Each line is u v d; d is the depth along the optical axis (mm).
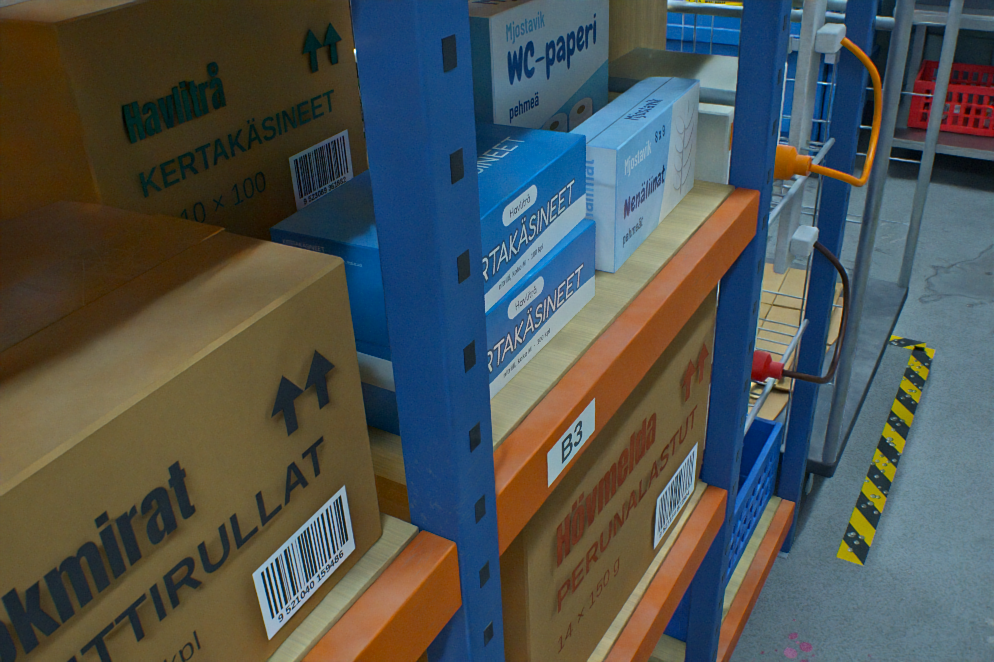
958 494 1840
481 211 564
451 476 484
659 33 1356
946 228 2905
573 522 761
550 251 661
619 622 937
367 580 483
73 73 595
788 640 1550
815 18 1205
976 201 3077
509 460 565
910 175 3295
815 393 1544
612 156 718
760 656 1525
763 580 1535
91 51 603
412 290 436
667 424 928
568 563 783
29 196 675
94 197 637
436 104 390
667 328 748
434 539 508
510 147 660
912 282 2609
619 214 747
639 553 954
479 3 758
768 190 933
